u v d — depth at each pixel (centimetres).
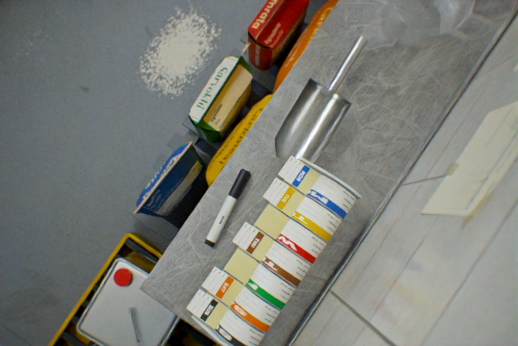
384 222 102.6
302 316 112.4
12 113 237.3
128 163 236.3
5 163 236.4
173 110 237.2
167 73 237.9
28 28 238.9
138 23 238.9
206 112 187.0
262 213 107.1
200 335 223.1
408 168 110.2
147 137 236.7
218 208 113.4
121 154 236.4
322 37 114.9
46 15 239.2
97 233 235.0
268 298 103.5
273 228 107.0
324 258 112.9
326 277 112.7
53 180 236.0
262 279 104.1
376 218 109.7
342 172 113.6
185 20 238.8
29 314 233.6
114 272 192.6
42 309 233.7
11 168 236.3
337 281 107.7
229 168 113.7
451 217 70.3
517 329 41.2
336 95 110.6
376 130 114.0
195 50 238.3
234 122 221.8
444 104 114.2
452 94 114.3
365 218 113.2
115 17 239.0
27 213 235.5
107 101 237.4
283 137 112.8
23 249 234.8
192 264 112.9
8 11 239.3
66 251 234.7
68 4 239.3
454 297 54.6
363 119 114.1
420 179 98.1
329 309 99.2
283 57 222.9
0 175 236.2
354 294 90.0
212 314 106.3
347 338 78.4
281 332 112.2
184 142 221.5
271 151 113.9
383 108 114.2
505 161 65.0
